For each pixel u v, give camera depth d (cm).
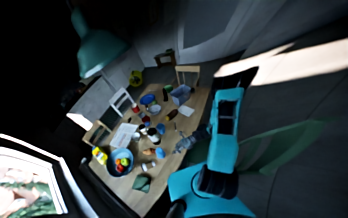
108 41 33.3
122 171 86.1
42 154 98.2
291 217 73.0
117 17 203.2
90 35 33.2
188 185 47.3
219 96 29.2
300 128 42.6
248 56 155.0
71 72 233.3
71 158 148.7
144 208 65.9
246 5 148.0
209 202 37.8
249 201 80.0
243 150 97.8
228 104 27.9
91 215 59.6
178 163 70.8
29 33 164.3
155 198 66.2
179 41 200.4
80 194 73.5
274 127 97.1
